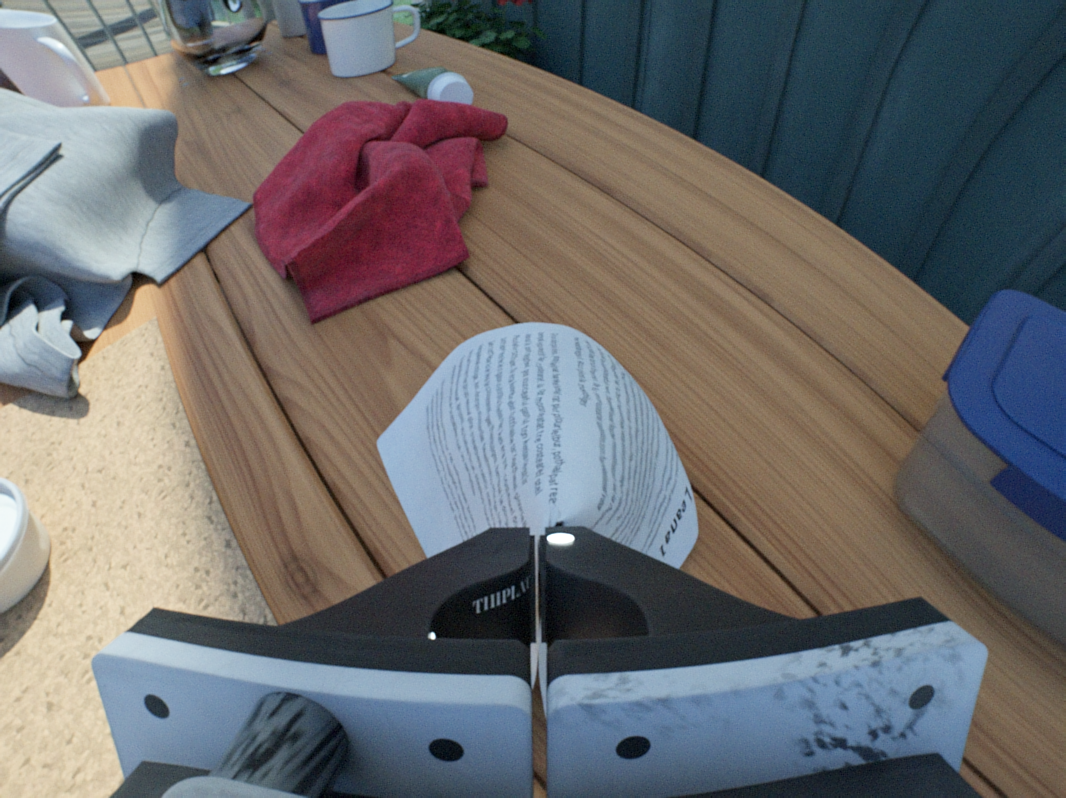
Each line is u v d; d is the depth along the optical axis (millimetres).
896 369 295
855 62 970
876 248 1200
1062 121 765
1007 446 165
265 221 369
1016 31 758
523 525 136
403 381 287
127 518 232
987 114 816
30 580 203
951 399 182
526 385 179
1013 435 168
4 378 269
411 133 378
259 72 614
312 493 248
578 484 131
